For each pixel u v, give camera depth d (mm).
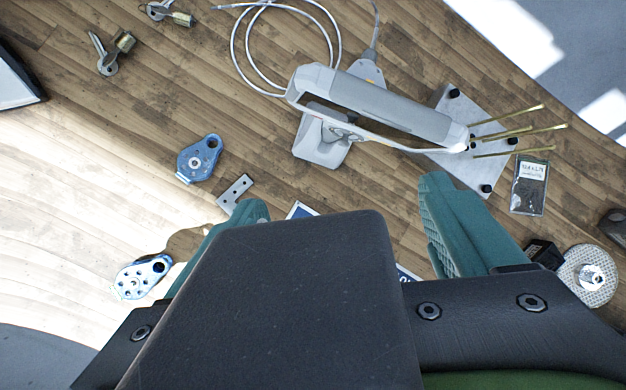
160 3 457
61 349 1207
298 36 506
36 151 433
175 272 476
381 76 374
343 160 528
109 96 449
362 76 364
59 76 436
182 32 468
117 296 430
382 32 536
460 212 105
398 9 541
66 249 444
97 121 447
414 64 551
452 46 566
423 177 136
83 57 441
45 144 435
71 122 440
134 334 70
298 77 253
